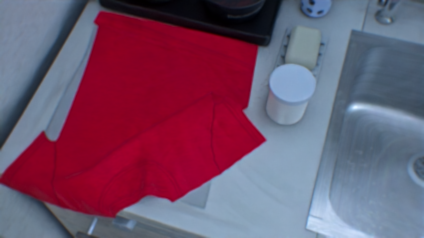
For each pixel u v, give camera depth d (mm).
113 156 769
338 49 901
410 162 969
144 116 831
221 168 783
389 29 922
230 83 862
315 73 862
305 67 850
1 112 816
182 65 882
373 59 930
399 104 1012
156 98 848
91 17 941
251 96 853
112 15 928
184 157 793
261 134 813
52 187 769
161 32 913
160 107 839
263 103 846
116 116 831
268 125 825
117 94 853
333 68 881
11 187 791
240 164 790
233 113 822
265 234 734
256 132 815
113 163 769
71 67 884
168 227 754
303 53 848
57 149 801
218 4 861
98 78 869
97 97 850
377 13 932
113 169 770
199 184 769
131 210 753
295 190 768
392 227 909
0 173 787
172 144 799
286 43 894
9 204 929
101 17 925
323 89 859
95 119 828
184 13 940
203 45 900
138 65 883
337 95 851
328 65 884
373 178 955
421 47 899
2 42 767
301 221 744
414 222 914
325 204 755
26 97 876
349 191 942
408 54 901
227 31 894
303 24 931
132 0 956
